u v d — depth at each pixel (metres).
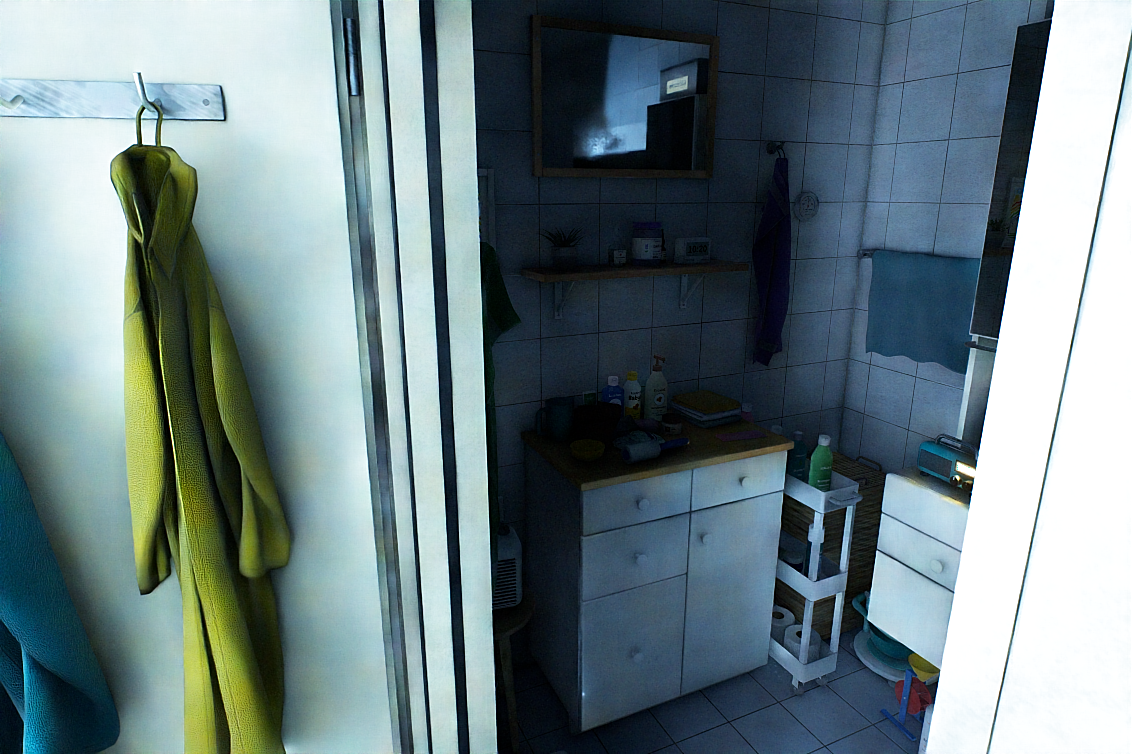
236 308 0.866
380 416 1.118
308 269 0.876
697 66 2.056
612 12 1.915
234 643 0.857
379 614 1.029
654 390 2.177
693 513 1.942
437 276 0.935
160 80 0.782
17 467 0.793
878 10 2.309
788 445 2.019
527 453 2.108
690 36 2.011
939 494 1.715
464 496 1.038
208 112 0.798
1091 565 0.141
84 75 0.762
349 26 0.840
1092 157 0.133
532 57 1.833
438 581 1.054
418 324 0.943
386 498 1.163
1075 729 0.147
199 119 0.798
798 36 2.197
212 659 0.884
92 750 0.902
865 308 2.552
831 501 1.979
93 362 0.839
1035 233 0.144
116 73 0.769
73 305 0.818
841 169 2.408
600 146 1.985
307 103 0.827
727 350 2.386
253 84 0.807
